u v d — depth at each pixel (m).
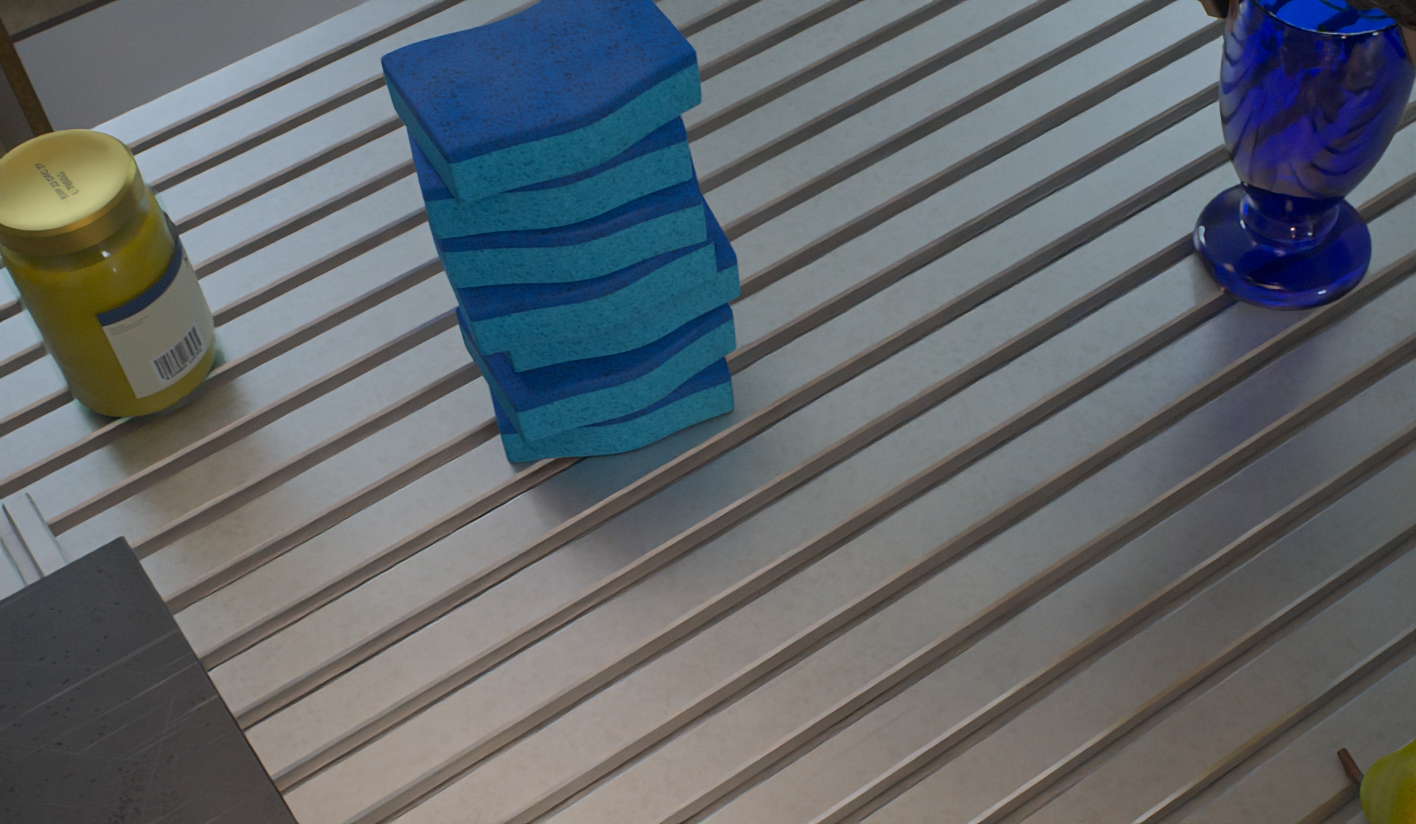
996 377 0.823
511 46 0.701
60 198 0.774
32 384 0.870
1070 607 0.745
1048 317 0.843
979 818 0.691
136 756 0.696
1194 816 0.684
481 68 0.694
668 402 0.801
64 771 0.694
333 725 0.740
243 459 0.831
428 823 0.709
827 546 0.786
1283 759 0.695
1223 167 0.893
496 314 0.731
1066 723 0.712
